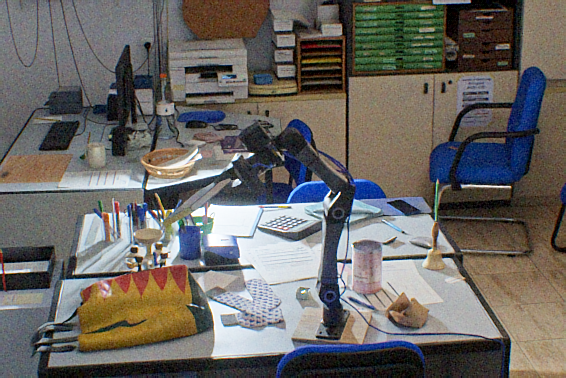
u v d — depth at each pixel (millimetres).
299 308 3356
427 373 3784
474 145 5796
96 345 3097
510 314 4916
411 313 3220
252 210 4167
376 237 3901
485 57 5927
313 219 4084
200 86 5755
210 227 3845
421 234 3920
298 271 3616
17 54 5838
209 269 3669
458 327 3210
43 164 4785
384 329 3209
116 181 4543
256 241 3886
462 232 5882
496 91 5964
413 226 3996
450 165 5482
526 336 4707
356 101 5901
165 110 5059
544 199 6257
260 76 5860
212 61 5713
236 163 2920
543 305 4997
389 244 3836
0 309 3657
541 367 4441
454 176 5406
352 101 5898
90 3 5979
